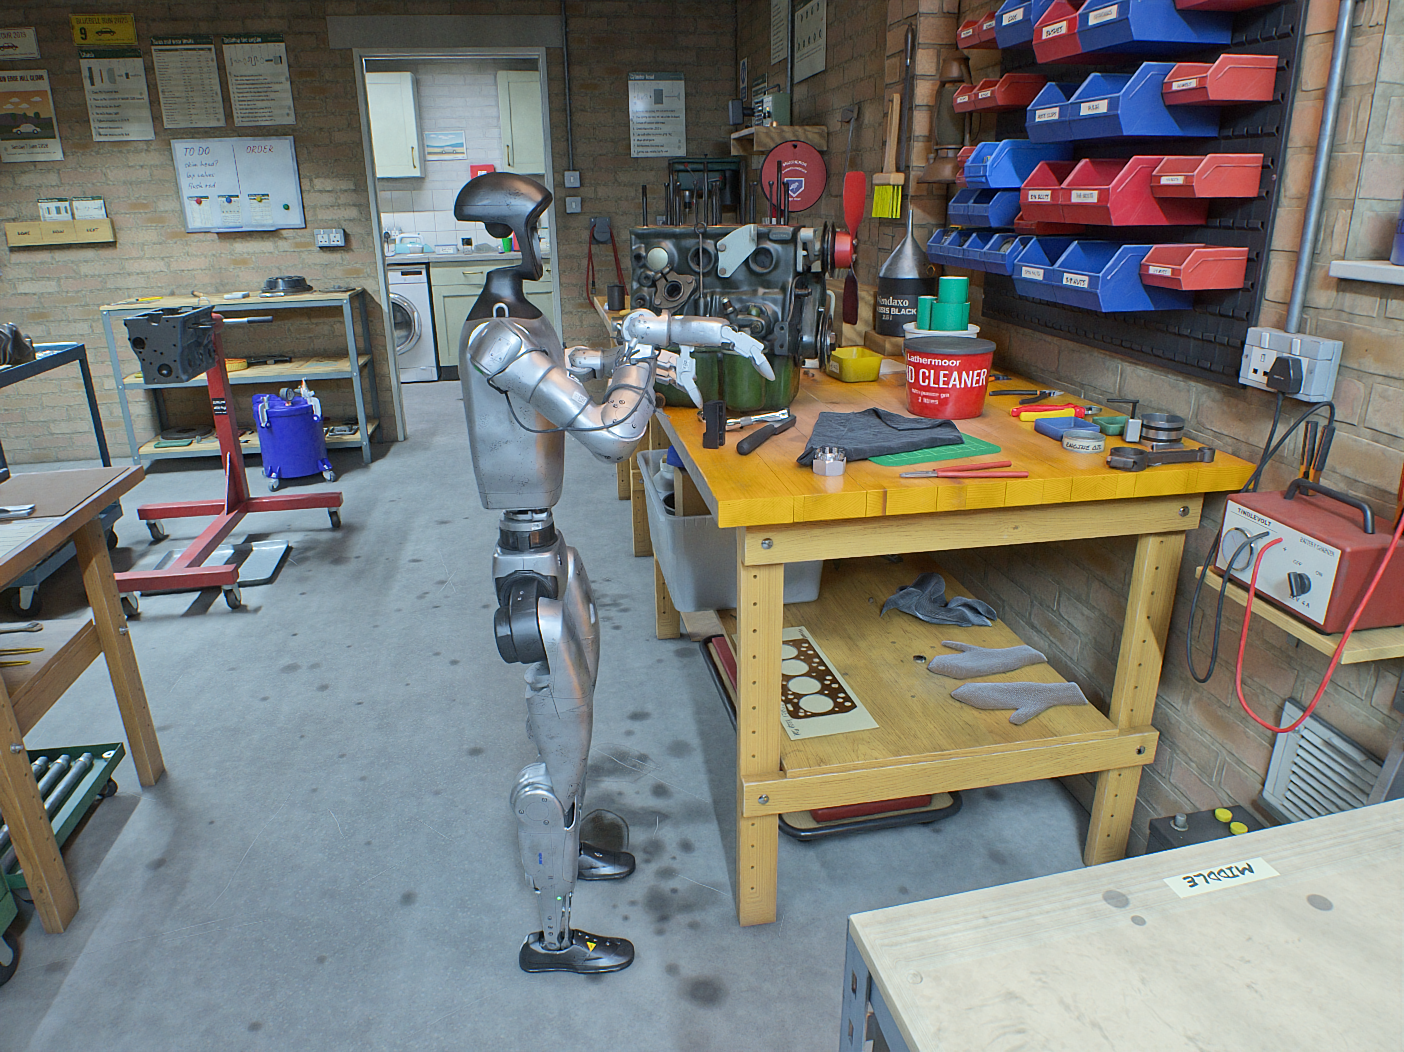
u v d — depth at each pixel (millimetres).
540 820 1471
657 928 1691
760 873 1655
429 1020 1497
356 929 1690
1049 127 1588
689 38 4694
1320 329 1284
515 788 1474
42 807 1641
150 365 2957
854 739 1638
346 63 4462
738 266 1722
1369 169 1190
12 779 1556
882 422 1686
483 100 6686
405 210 6846
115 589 2000
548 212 4911
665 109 4786
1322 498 1245
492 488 1352
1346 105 1203
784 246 1692
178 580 2941
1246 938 475
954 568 2589
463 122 6713
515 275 1300
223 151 4486
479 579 3259
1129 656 1636
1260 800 1445
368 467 4641
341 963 1612
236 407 4927
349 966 1606
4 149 4310
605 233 4840
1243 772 1501
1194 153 1495
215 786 2112
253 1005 1522
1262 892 506
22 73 4216
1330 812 1311
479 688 2535
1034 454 1488
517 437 1309
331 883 1807
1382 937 470
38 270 4525
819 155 3390
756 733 1549
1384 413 1189
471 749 2254
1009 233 1892
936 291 2536
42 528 1571
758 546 1401
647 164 4871
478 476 1336
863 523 1418
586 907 1744
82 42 4220
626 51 4665
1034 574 2150
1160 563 1575
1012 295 2122
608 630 2865
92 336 4678
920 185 2428
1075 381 1923
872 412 1733
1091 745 1652
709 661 2470
